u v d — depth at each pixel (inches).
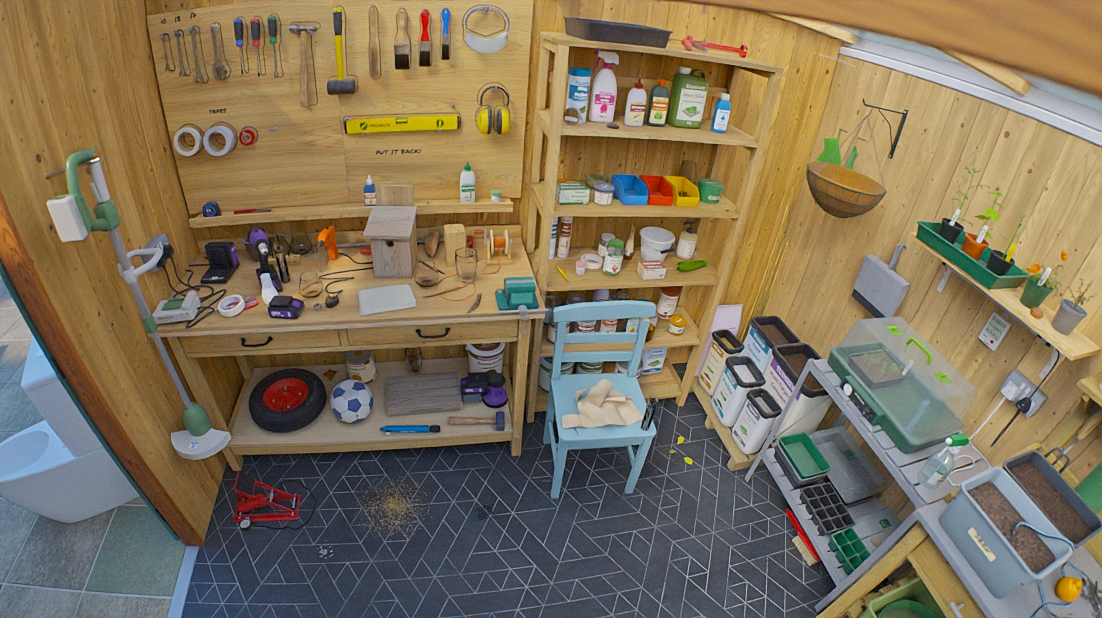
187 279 72.94
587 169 87.75
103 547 65.86
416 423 90.07
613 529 83.25
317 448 85.28
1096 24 8.10
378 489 86.10
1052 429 47.01
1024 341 51.59
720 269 90.08
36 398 54.55
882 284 75.25
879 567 51.85
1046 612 33.66
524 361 81.34
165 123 66.20
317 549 74.41
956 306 62.89
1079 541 35.54
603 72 69.73
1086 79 8.74
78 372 46.57
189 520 67.80
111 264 53.54
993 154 54.07
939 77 60.61
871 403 63.01
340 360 102.02
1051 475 42.50
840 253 88.24
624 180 84.80
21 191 36.68
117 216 46.94
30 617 52.30
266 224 81.27
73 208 38.44
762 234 103.80
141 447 57.61
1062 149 43.97
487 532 81.15
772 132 89.62
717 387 102.83
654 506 87.65
